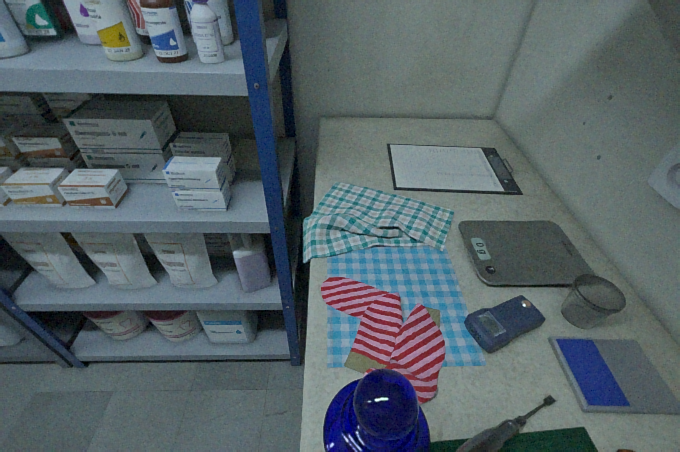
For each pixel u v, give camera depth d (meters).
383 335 0.527
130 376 1.352
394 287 0.602
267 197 0.787
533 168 0.910
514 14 0.935
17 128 0.890
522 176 0.880
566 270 0.620
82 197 0.832
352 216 0.687
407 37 0.969
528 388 0.478
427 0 0.908
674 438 0.437
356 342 0.515
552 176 0.840
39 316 1.426
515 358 0.511
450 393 0.470
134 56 0.629
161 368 1.379
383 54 0.999
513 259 0.637
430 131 1.053
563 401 0.467
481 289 0.605
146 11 0.567
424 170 0.879
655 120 0.576
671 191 0.508
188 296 1.097
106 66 0.602
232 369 1.384
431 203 0.785
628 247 0.627
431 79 1.052
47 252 0.991
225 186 0.852
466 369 0.496
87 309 1.089
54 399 1.281
